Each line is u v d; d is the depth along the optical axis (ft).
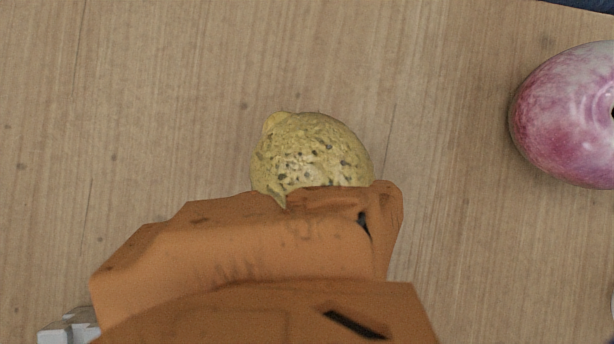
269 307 0.259
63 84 0.851
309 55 0.854
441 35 0.856
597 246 0.869
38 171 0.854
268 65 0.854
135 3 0.848
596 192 0.866
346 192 0.359
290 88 0.855
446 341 0.871
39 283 0.860
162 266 0.311
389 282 0.297
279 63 0.854
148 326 0.241
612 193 0.867
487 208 0.865
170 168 0.857
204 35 0.851
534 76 0.733
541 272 0.869
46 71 0.850
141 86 0.852
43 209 0.856
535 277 0.869
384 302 0.272
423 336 0.239
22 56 0.849
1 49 0.848
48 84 0.850
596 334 0.873
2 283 0.859
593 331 0.873
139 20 0.849
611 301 0.869
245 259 0.310
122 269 0.319
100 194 0.857
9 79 0.849
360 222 0.348
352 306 0.266
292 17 0.852
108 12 0.848
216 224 0.317
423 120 0.859
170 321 0.244
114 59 0.851
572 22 0.858
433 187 0.863
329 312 0.274
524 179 0.864
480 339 0.871
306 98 0.856
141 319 0.247
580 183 0.729
